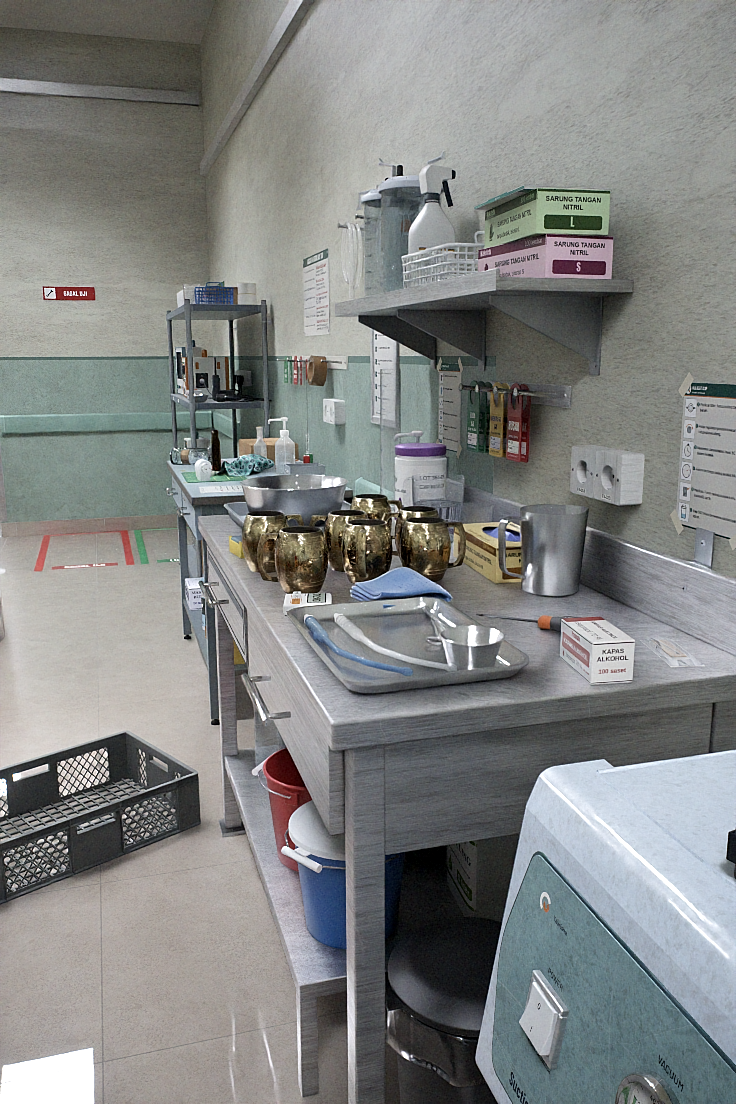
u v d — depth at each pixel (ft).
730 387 4.080
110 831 7.612
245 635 5.607
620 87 4.760
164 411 21.752
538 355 5.833
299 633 4.390
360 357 9.731
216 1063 5.431
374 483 9.537
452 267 6.284
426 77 7.379
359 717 3.370
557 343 5.584
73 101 19.886
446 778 3.616
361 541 5.112
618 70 4.767
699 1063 1.299
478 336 6.609
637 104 4.625
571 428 5.487
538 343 5.822
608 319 5.015
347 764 3.543
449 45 6.885
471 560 5.709
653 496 4.715
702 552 4.335
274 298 14.064
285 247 13.041
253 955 6.407
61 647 13.199
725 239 4.055
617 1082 1.471
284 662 4.159
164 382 21.617
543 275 4.634
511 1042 1.800
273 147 13.391
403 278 6.144
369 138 8.933
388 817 3.578
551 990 1.672
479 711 3.484
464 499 6.926
